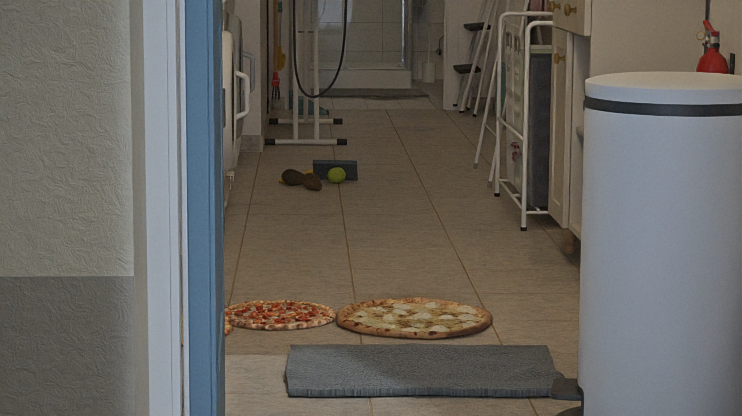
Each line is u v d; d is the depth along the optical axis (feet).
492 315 13.926
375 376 11.804
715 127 9.787
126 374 6.981
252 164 23.399
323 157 24.194
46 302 6.918
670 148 9.804
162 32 7.324
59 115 6.801
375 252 16.747
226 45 16.899
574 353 12.642
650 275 9.954
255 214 19.069
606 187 10.073
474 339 13.074
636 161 9.896
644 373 10.056
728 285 9.987
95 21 6.747
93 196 6.860
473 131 27.686
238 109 18.830
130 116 6.814
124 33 6.759
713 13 14.570
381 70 35.551
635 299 10.018
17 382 6.967
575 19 15.126
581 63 15.625
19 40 6.746
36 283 6.904
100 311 6.933
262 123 25.863
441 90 35.466
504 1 29.734
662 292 9.946
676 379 10.014
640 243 9.953
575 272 15.780
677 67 14.739
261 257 16.443
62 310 6.926
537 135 17.971
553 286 15.126
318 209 19.444
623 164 9.953
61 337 6.944
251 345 12.836
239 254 16.617
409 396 11.412
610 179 10.039
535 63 17.833
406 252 16.756
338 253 16.680
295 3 27.284
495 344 12.653
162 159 7.414
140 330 7.195
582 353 10.462
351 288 14.984
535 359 12.192
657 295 9.957
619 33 14.670
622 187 9.977
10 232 6.870
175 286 7.505
